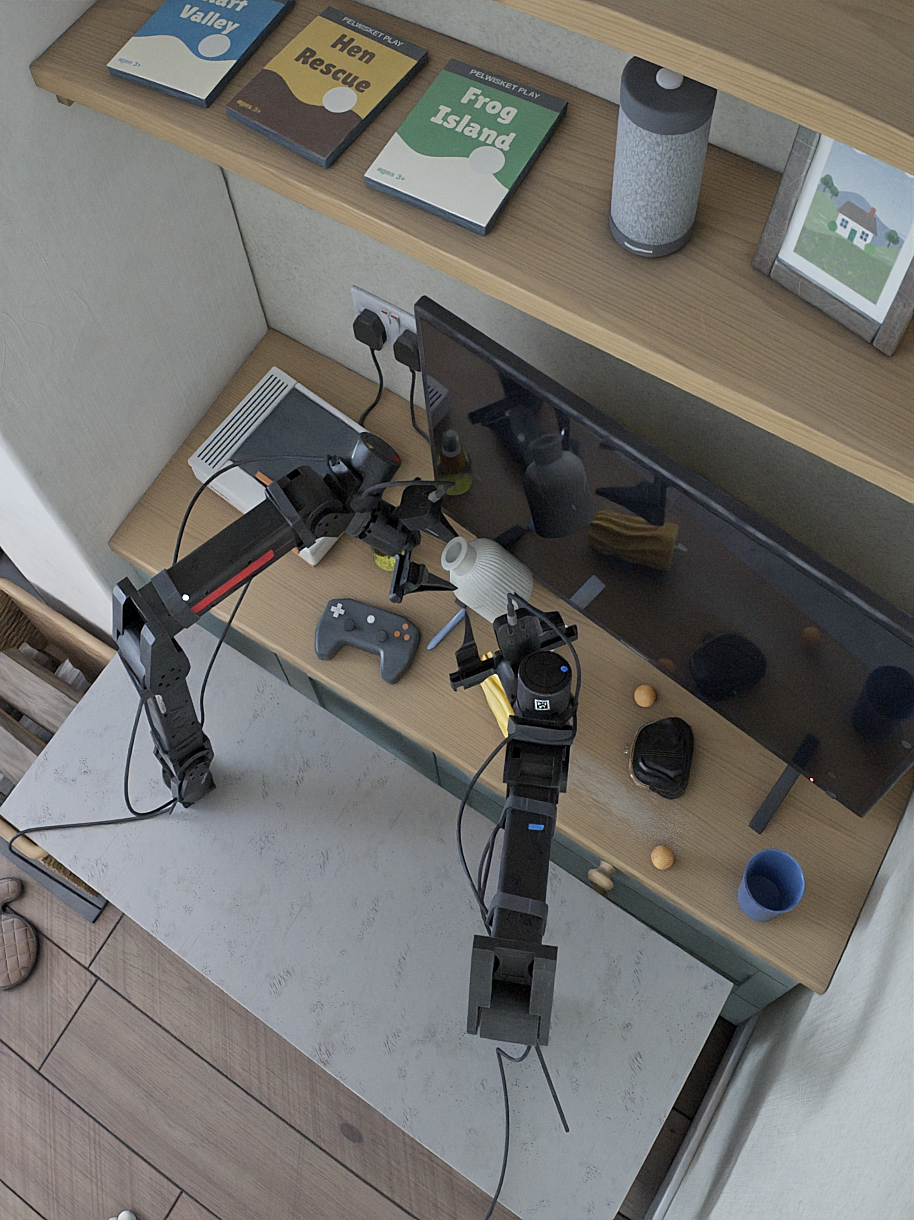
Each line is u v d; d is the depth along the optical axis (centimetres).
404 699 160.1
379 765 163.1
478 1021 112.7
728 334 97.4
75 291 142.6
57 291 139.6
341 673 162.3
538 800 120.9
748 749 154.0
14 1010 208.0
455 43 114.0
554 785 122.2
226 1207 192.5
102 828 162.0
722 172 104.8
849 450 92.3
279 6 116.3
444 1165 193.3
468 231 103.8
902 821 147.8
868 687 119.5
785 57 69.1
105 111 116.6
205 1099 200.0
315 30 114.2
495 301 146.9
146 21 119.0
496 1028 111.4
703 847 149.1
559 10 74.0
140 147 141.0
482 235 103.4
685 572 128.6
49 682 202.6
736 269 100.1
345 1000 150.4
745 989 168.8
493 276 101.6
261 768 164.1
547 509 141.0
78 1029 206.1
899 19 70.5
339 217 108.1
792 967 142.3
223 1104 199.5
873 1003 112.4
